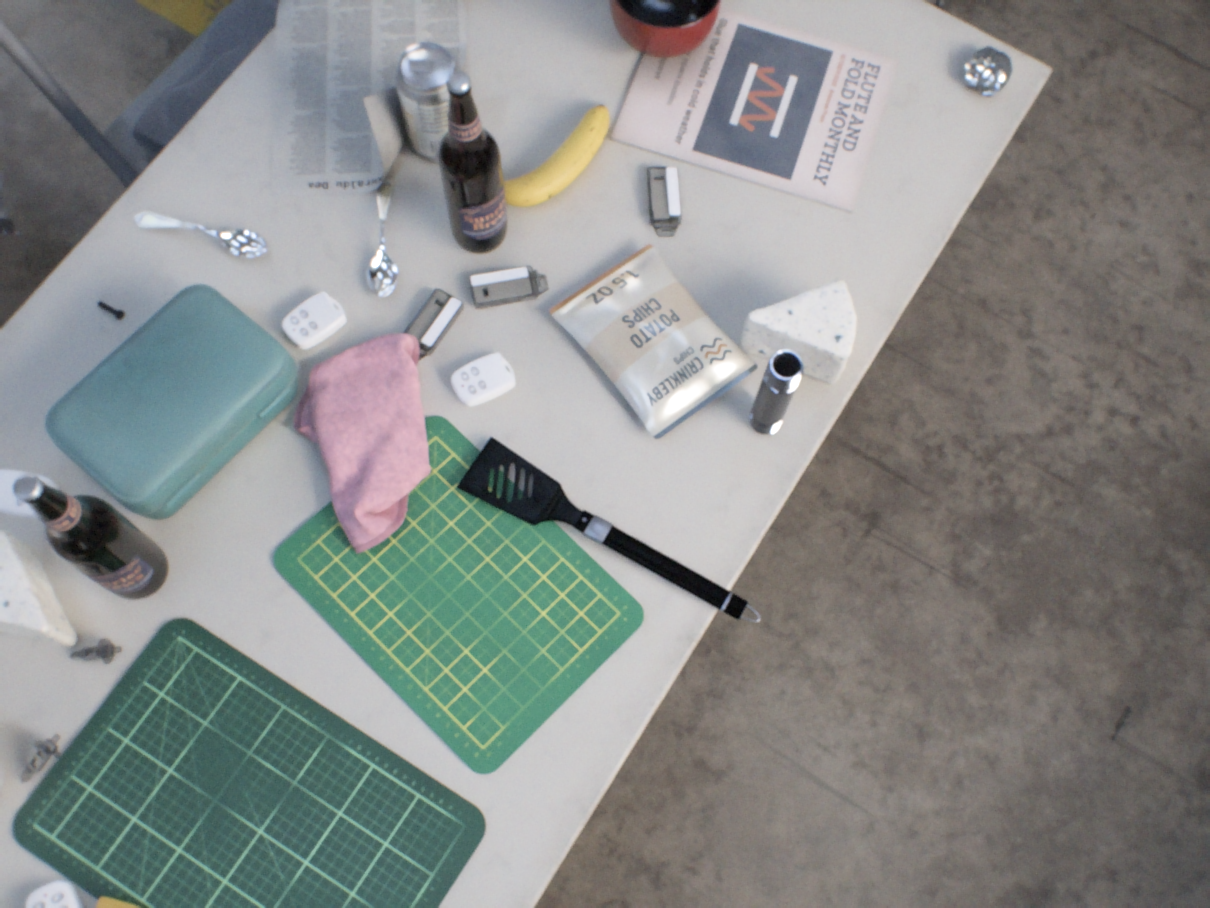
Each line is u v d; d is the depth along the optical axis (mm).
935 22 1329
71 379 1147
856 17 1326
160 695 1056
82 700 1053
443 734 1057
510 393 1165
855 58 1304
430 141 1196
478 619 1090
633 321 1153
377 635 1081
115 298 1175
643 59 1290
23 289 1530
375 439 1118
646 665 1088
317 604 1087
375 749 1050
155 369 1074
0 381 1142
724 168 1252
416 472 1114
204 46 1593
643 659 1090
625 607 1101
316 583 1093
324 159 1235
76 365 1151
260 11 1579
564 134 1260
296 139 1241
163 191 1215
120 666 1064
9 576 1015
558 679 1077
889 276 1226
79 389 1065
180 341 1084
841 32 1319
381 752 1050
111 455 1047
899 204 1253
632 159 1254
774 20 1319
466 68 1280
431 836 1030
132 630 1075
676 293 1174
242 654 1071
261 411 1096
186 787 1033
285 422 1144
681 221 1234
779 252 1228
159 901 1003
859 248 1235
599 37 1301
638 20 1208
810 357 1146
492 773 1051
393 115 1196
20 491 860
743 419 1168
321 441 1117
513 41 1293
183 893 1006
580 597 1102
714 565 1121
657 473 1146
